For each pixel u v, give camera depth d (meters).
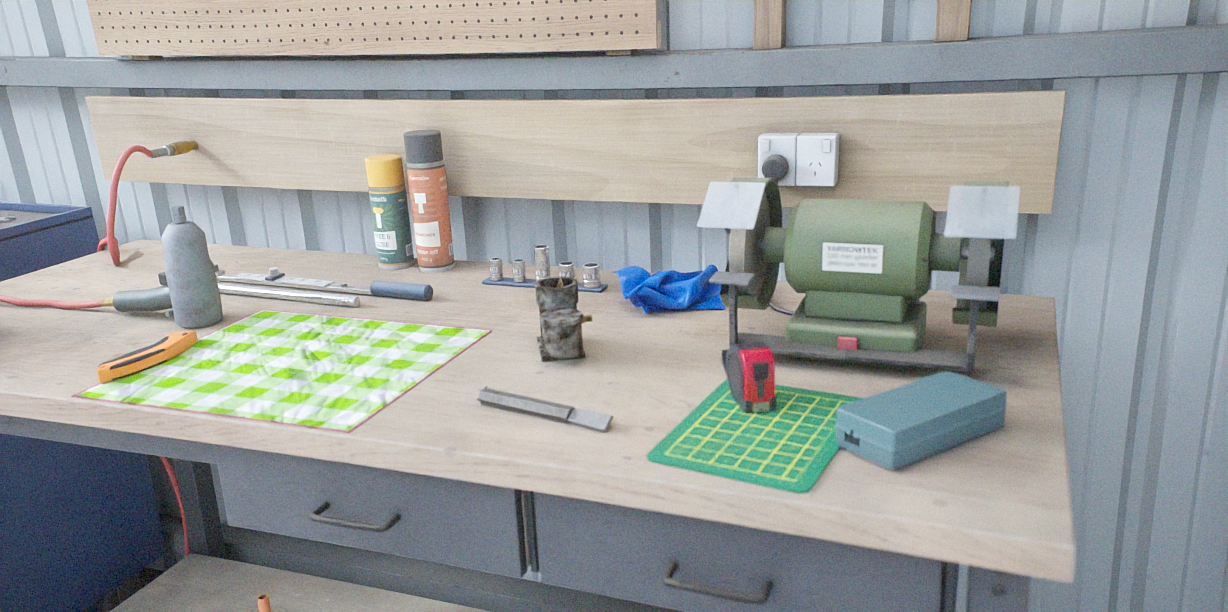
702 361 1.302
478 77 1.731
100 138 2.088
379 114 1.817
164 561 2.571
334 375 1.323
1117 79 1.436
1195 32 1.328
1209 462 1.550
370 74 1.812
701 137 1.599
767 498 0.962
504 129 1.730
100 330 1.561
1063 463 1.002
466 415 1.179
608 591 1.091
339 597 2.085
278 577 2.171
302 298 1.638
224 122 1.956
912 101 1.464
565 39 1.623
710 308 1.494
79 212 2.109
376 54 1.767
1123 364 1.550
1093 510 1.636
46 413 1.325
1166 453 1.568
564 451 1.076
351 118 1.843
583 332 1.433
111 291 1.763
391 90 1.808
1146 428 1.592
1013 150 1.435
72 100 2.219
